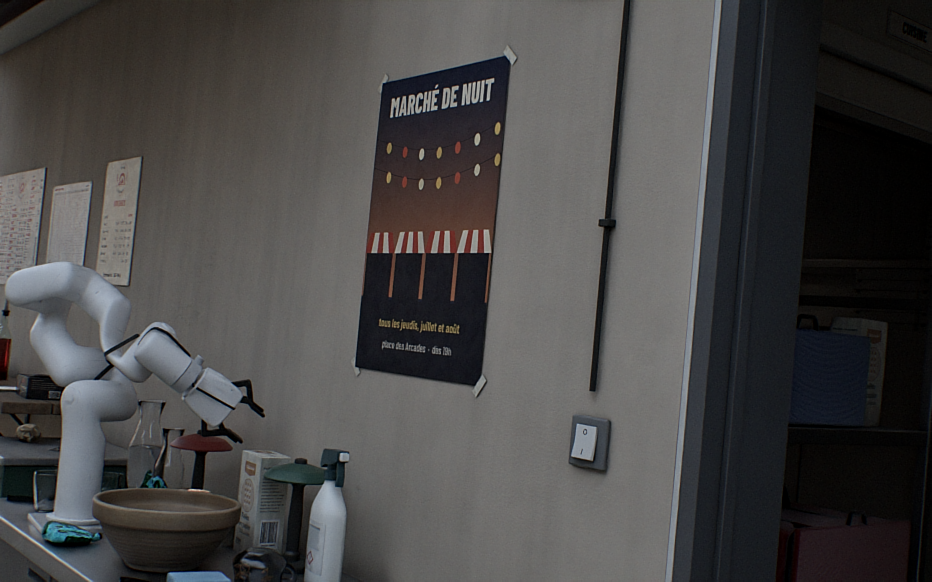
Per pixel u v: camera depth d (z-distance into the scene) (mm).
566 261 1800
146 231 3278
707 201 1576
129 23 3573
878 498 3756
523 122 1923
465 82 2068
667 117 1653
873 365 2206
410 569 2058
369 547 2174
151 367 2322
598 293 1716
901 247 4485
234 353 2732
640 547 1612
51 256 3973
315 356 2415
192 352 2931
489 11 2033
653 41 1692
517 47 1957
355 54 2405
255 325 2657
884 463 3751
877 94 2843
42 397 3413
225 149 2891
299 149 2567
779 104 1629
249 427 2629
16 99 4574
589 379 1730
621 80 1726
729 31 1574
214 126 2961
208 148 2979
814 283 4807
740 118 1574
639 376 1647
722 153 1562
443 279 2061
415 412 2095
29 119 4391
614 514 1660
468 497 1942
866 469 3803
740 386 1572
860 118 2799
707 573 1557
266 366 2591
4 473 2809
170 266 3107
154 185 3263
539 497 1796
